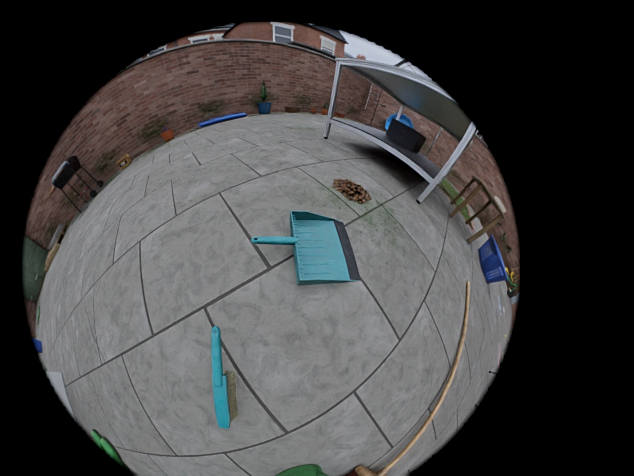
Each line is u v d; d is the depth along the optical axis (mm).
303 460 153
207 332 332
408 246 437
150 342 307
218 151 794
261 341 326
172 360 292
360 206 518
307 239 437
